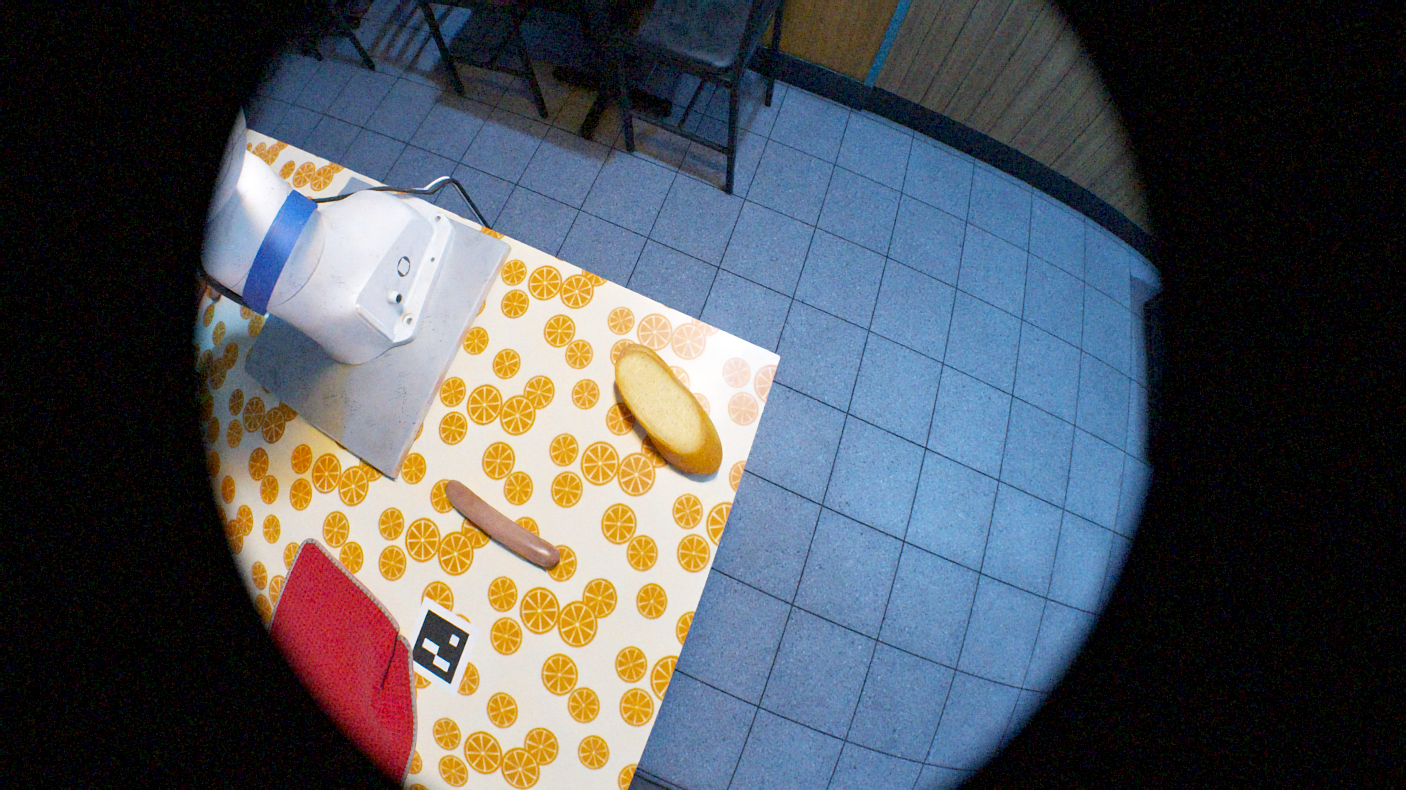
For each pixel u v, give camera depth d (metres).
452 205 1.506
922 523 1.214
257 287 0.335
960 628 1.128
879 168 1.557
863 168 1.556
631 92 1.593
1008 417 1.300
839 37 1.419
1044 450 1.269
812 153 1.571
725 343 0.526
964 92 1.385
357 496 0.471
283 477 0.474
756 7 0.903
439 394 0.506
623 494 0.476
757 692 1.092
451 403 0.503
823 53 1.498
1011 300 1.414
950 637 1.122
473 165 1.554
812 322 1.386
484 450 0.489
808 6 1.370
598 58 1.458
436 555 0.455
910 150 1.584
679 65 1.141
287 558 0.447
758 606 1.155
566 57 1.705
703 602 1.158
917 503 1.230
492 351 0.522
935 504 1.228
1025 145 1.428
